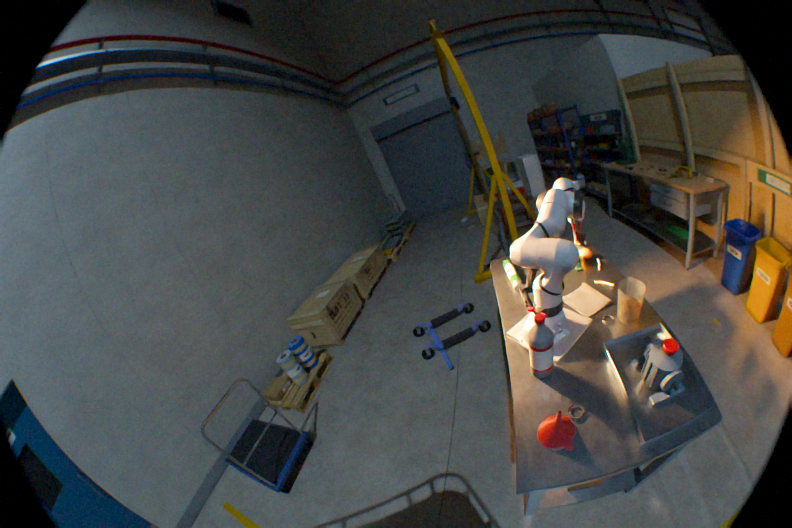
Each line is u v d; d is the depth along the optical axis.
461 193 7.187
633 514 0.395
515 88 5.087
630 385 0.471
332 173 5.120
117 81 0.840
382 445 1.570
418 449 1.439
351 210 5.558
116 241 1.250
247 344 2.493
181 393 1.600
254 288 2.780
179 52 1.384
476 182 6.887
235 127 2.740
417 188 7.479
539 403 0.621
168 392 1.480
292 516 1.148
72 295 0.780
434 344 2.188
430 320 2.559
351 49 5.450
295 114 4.177
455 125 6.179
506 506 0.860
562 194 0.723
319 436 1.837
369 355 2.650
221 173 2.511
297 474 1.509
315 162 4.582
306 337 3.089
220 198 2.481
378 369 2.382
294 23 4.494
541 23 3.540
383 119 6.597
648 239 1.975
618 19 2.112
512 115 5.565
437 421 1.592
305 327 2.959
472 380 1.791
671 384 0.335
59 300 0.642
